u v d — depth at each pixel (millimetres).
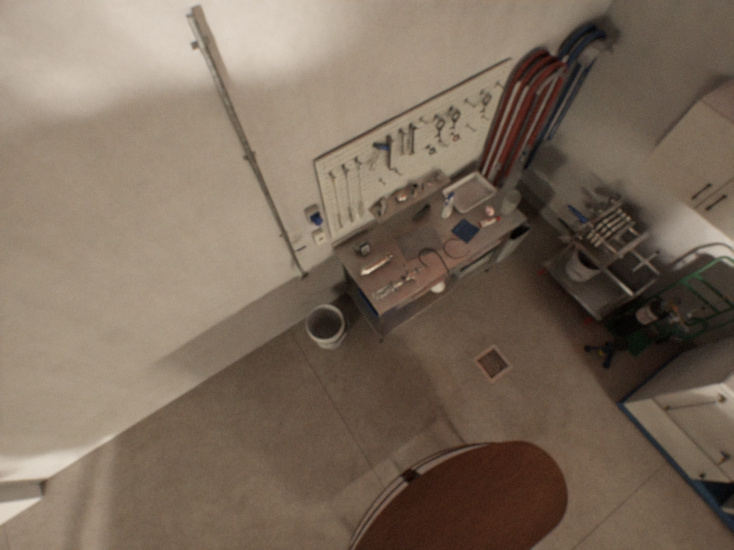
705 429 2400
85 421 2605
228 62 1283
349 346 3315
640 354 3218
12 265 1405
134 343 2227
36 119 1096
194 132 1410
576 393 3101
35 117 1091
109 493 2891
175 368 2757
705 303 2632
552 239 3701
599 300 3281
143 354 2372
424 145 2306
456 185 2857
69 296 1673
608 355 3121
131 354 2297
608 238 3026
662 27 2163
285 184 1912
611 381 3133
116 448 3022
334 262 2902
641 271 3157
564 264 3432
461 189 2876
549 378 3156
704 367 2494
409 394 3133
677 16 2080
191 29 1112
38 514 2846
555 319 3365
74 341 1917
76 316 1791
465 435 2992
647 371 3158
